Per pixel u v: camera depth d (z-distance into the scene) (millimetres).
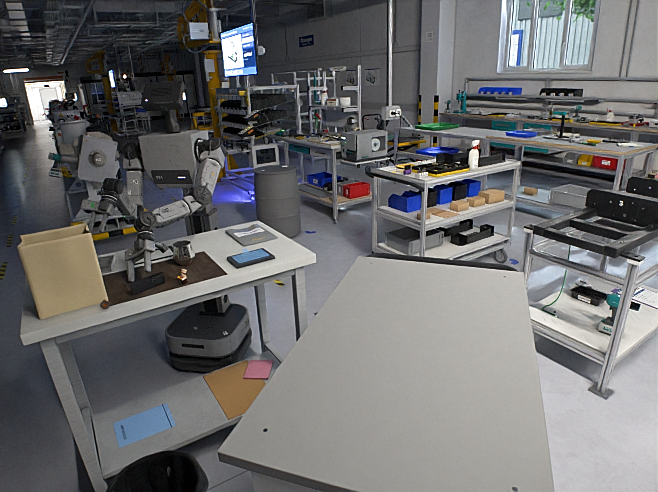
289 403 924
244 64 5886
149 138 2087
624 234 2135
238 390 2101
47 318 1402
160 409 1990
